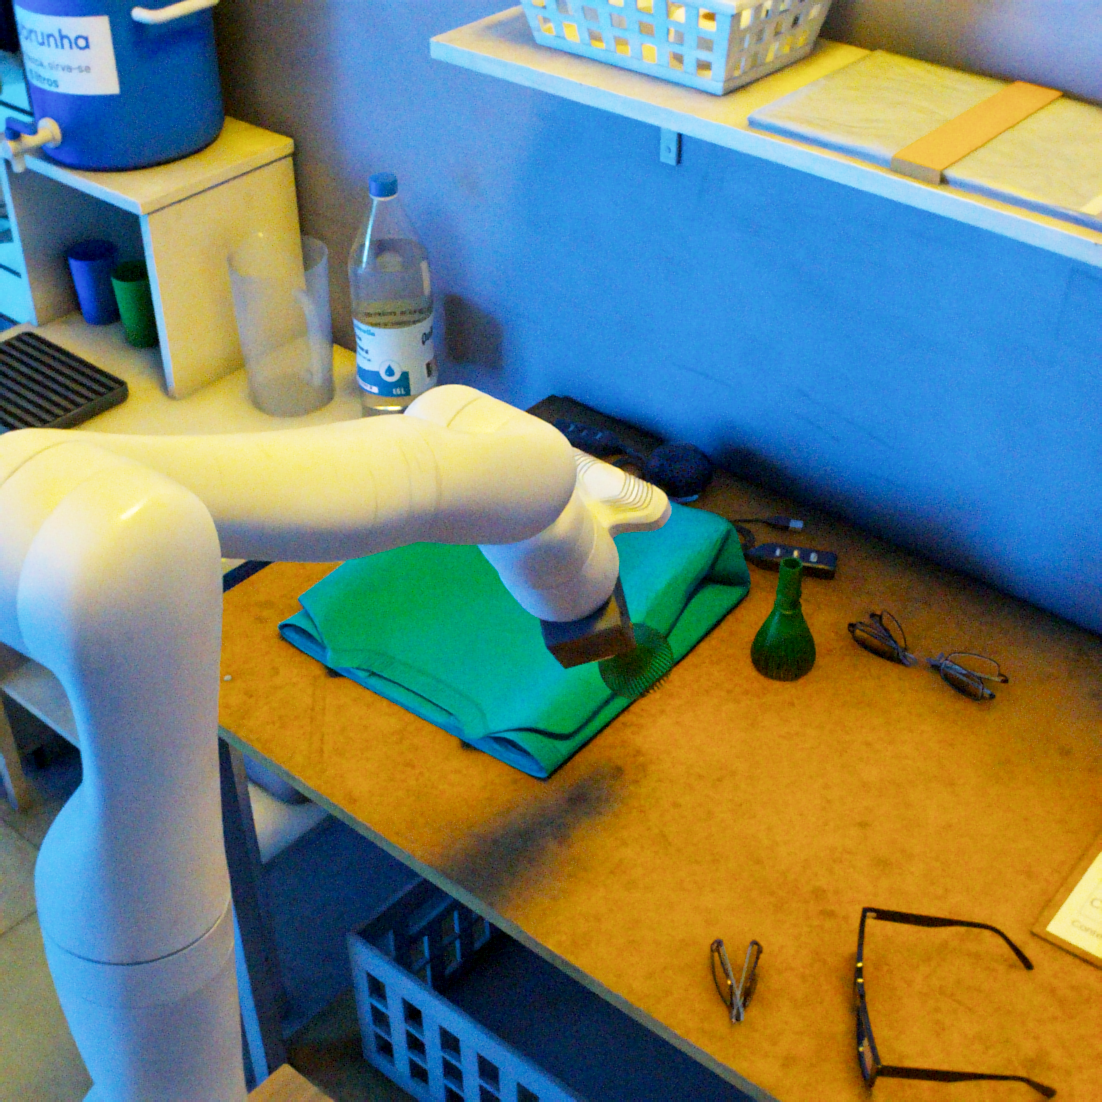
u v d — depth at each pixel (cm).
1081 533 146.6
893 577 157.1
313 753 138.6
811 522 164.5
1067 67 126.5
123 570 62.7
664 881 126.6
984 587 155.6
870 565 158.6
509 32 142.0
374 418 84.9
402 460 82.4
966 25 130.7
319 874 236.4
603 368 178.8
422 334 185.1
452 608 151.2
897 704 142.5
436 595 152.4
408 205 187.8
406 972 169.6
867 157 118.5
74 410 192.9
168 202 184.8
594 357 179.0
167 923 74.3
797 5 129.8
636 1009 117.4
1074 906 122.9
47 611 62.7
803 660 147.5
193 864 73.9
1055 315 138.0
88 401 197.8
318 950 225.1
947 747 138.1
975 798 133.2
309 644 148.5
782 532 163.2
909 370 151.2
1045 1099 109.8
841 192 146.9
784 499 167.8
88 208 212.8
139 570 63.2
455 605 151.5
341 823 244.5
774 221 153.6
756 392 165.4
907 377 151.7
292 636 149.4
